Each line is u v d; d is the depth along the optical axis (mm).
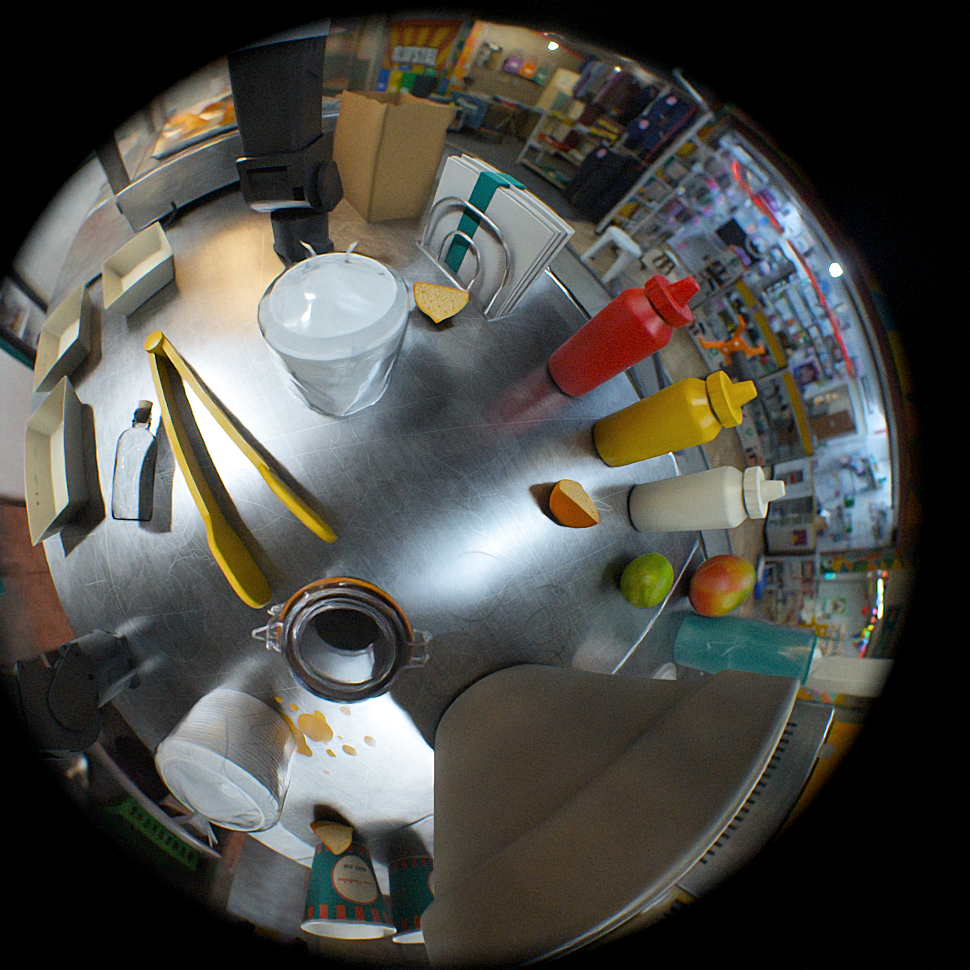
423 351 241
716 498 172
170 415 149
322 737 169
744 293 1339
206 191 176
